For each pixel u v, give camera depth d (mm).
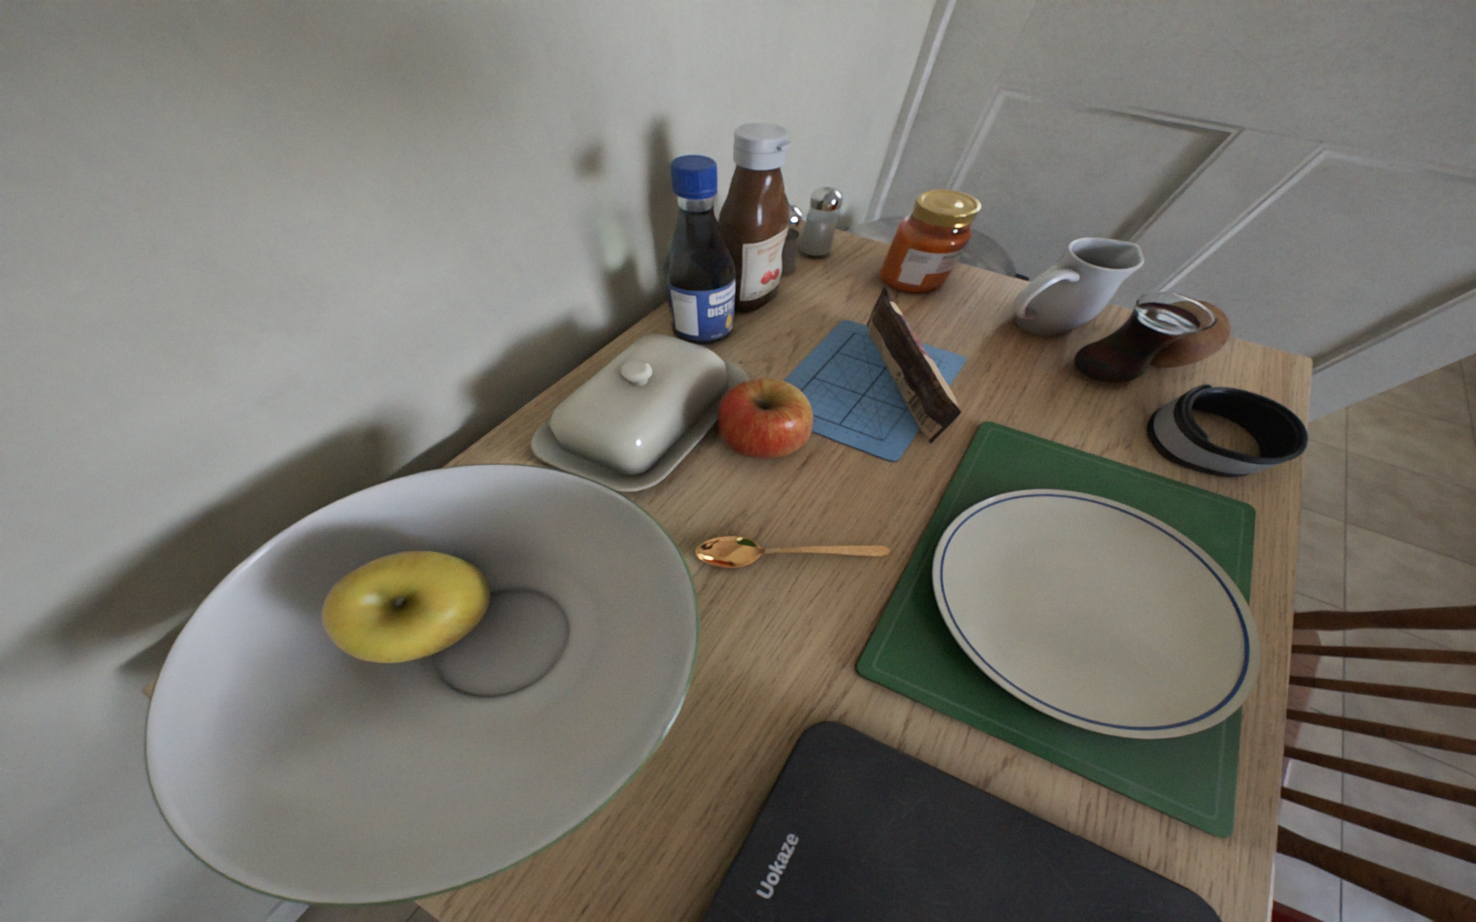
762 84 491
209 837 200
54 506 239
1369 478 1279
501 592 332
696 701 303
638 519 293
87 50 173
